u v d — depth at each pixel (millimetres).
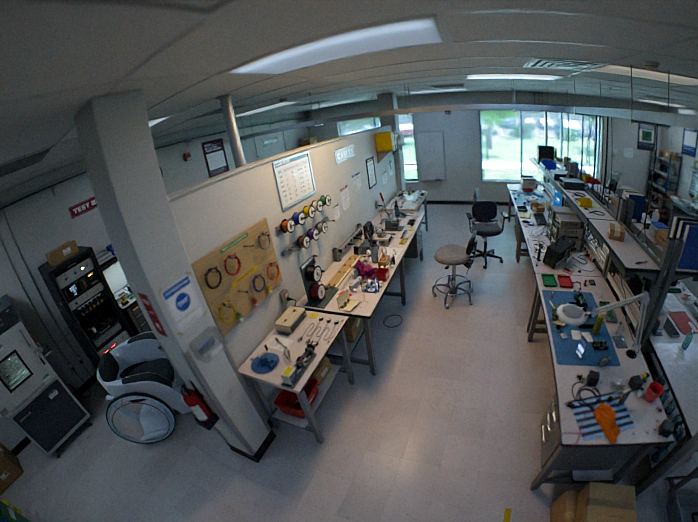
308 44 1227
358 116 4266
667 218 4360
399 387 2716
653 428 991
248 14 722
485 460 1874
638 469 1308
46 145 1258
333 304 2700
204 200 1756
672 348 1379
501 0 731
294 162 2635
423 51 1668
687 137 3364
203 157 4753
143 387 2071
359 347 3306
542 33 1063
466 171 6807
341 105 7148
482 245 5096
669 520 884
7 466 1429
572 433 1193
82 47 485
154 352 2675
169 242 1448
